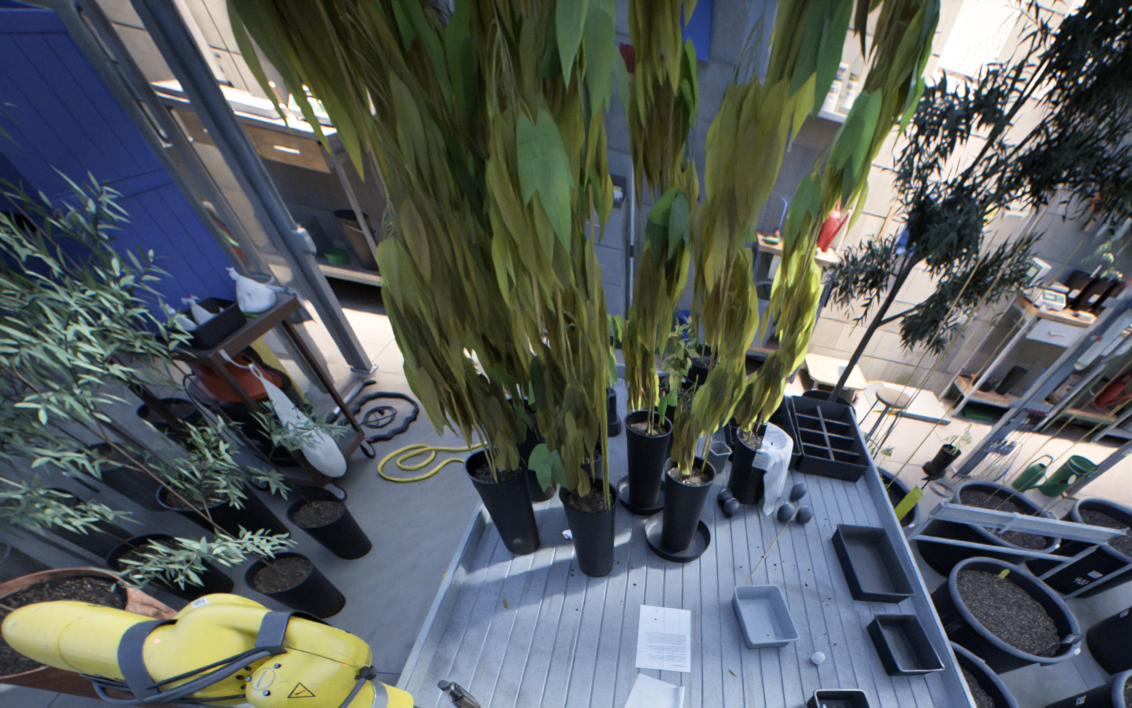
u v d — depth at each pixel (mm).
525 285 473
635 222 2758
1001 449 2717
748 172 424
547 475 640
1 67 912
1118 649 2063
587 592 922
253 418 1565
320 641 337
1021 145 1387
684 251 606
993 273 1631
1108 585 2283
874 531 1149
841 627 994
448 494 2064
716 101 2280
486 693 756
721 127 404
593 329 547
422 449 2165
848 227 655
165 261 1240
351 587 1686
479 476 768
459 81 427
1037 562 2461
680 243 601
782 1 342
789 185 2565
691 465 831
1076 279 2817
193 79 1521
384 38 341
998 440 2737
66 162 1022
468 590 873
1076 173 1235
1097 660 2163
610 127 2384
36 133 970
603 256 2665
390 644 1579
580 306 515
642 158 566
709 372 658
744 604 973
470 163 500
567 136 360
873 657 954
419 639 745
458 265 458
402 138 377
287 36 326
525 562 940
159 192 1212
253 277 1980
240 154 1692
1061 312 2906
